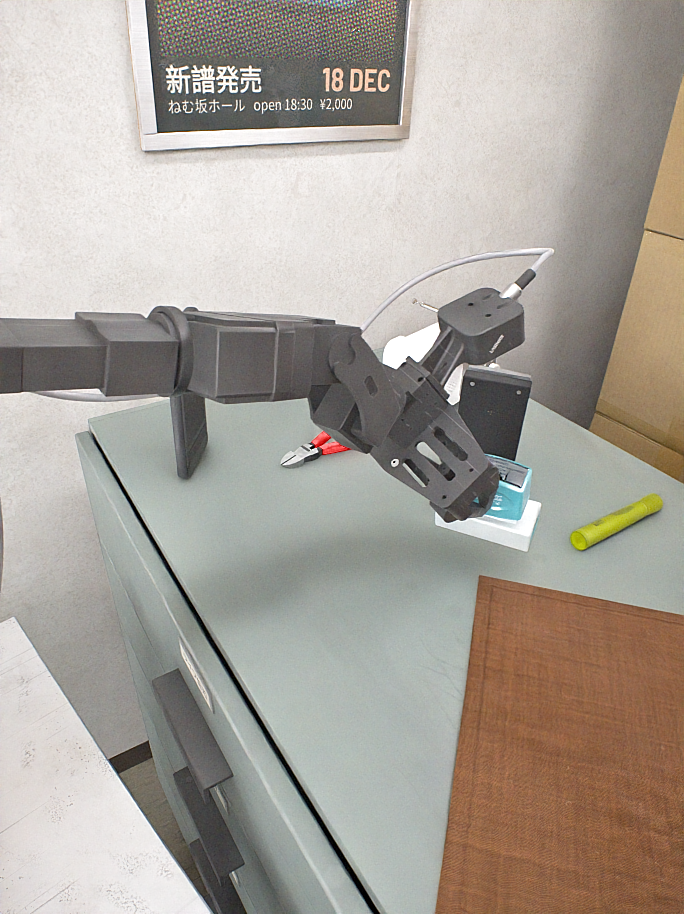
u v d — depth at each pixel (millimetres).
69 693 1078
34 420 816
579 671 470
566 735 424
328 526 610
